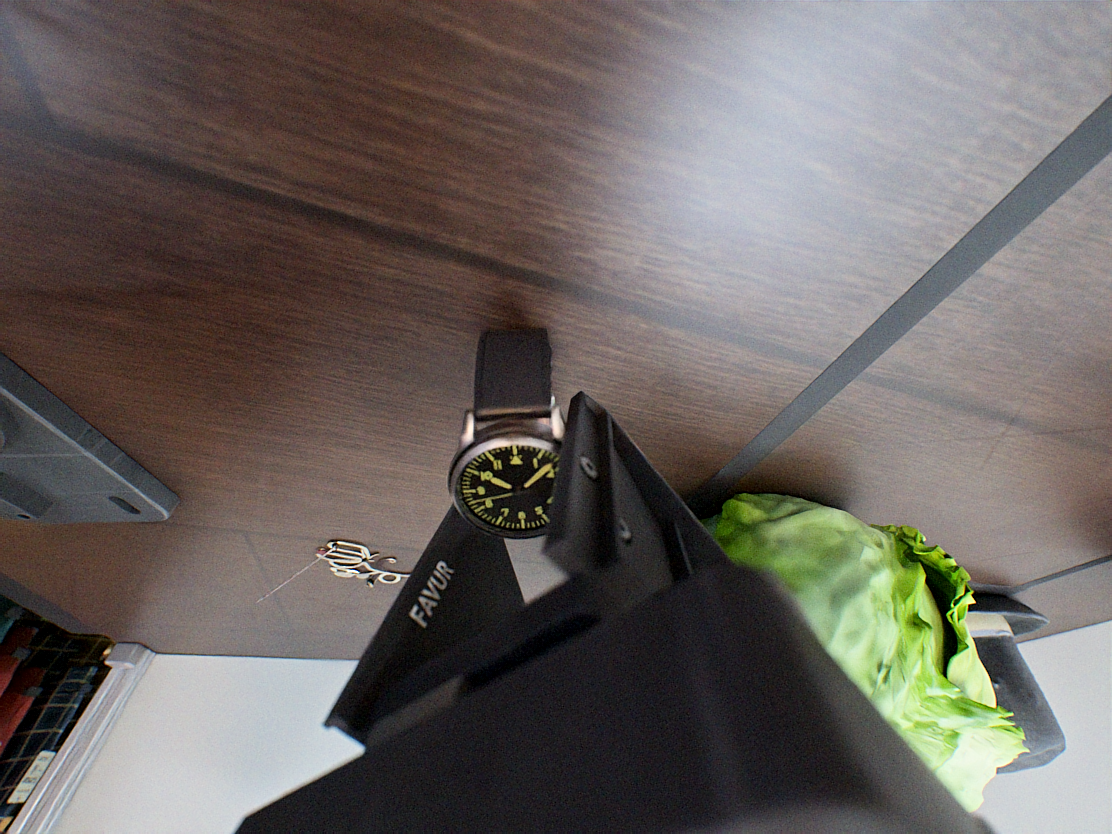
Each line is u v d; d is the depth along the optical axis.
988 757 0.174
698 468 0.203
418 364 0.147
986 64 0.091
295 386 0.153
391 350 0.142
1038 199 0.113
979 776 0.176
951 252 0.123
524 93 0.091
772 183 0.107
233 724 0.384
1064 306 0.140
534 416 0.099
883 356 0.153
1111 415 0.184
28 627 0.850
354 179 0.103
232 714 0.389
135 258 0.115
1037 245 0.123
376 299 0.128
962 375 0.162
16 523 0.215
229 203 0.106
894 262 0.125
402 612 0.089
